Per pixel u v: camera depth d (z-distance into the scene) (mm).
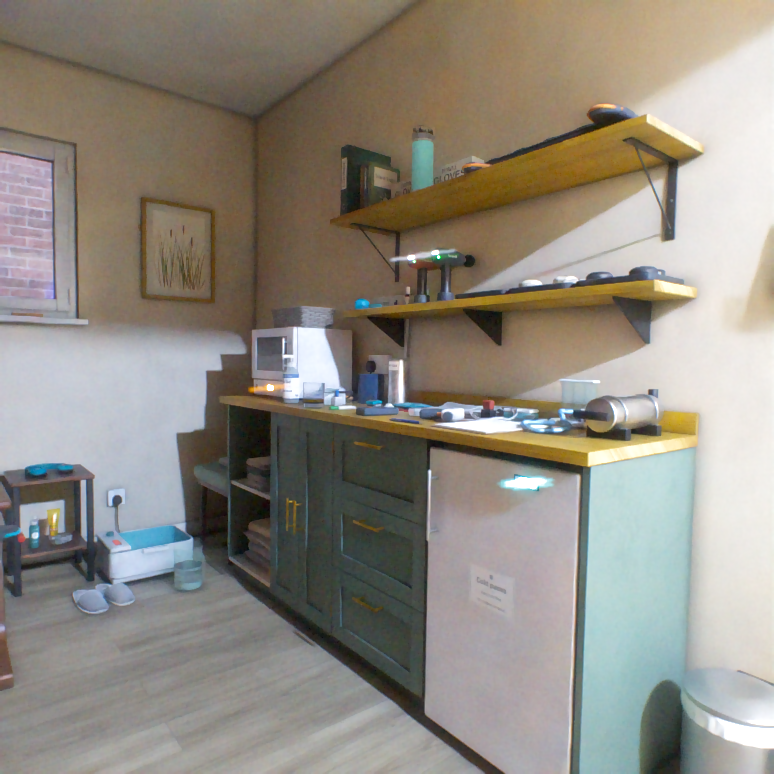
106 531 2910
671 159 1562
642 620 1421
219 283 3497
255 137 3591
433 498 1632
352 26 2579
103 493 3150
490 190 1885
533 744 1375
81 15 2528
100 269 3080
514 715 1419
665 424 1608
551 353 1918
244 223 3577
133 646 2135
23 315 2828
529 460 1427
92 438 3101
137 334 3216
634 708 1420
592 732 1301
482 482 1484
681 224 1577
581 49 1805
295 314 2663
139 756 1549
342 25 2572
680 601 1551
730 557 1499
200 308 3432
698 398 1553
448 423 1674
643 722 1454
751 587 1462
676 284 1469
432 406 2179
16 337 2859
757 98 1427
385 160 2476
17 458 2889
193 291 3388
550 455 1295
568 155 1555
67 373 3009
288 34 2650
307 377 2574
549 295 1637
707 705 1289
